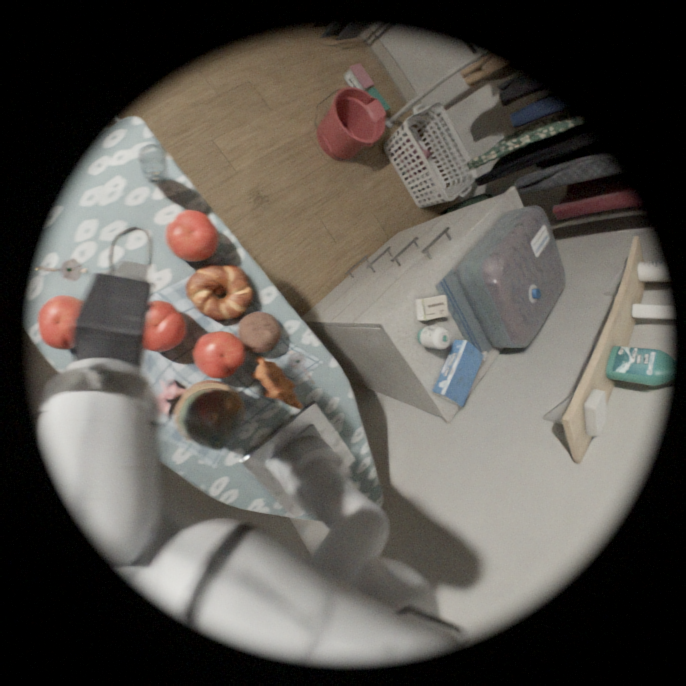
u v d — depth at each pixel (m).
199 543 0.120
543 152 1.045
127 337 0.170
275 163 1.377
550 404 0.790
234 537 0.128
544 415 0.757
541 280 0.906
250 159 1.316
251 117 1.292
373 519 0.387
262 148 1.338
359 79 1.450
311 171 1.474
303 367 0.610
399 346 0.816
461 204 1.804
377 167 1.672
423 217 1.878
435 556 0.659
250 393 0.560
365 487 0.723
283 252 1.442
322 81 1.447
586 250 1.212
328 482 0.476
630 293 0.732
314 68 1.414
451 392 0.867
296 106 1.394
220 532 0.129
